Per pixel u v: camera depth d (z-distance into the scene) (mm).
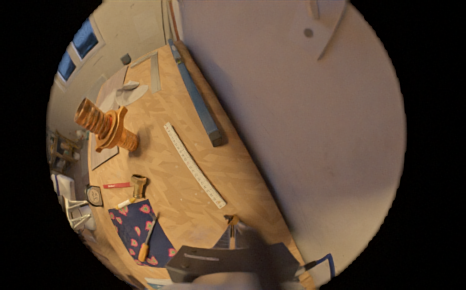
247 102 191
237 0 70
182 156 226
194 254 59
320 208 94
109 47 601
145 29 760
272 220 192
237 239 110
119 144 183
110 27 378
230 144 257
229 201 210
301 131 103
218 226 188
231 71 190
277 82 106
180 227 181
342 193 60
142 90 317
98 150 140
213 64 257
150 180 217
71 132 770
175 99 302
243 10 77
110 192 186
